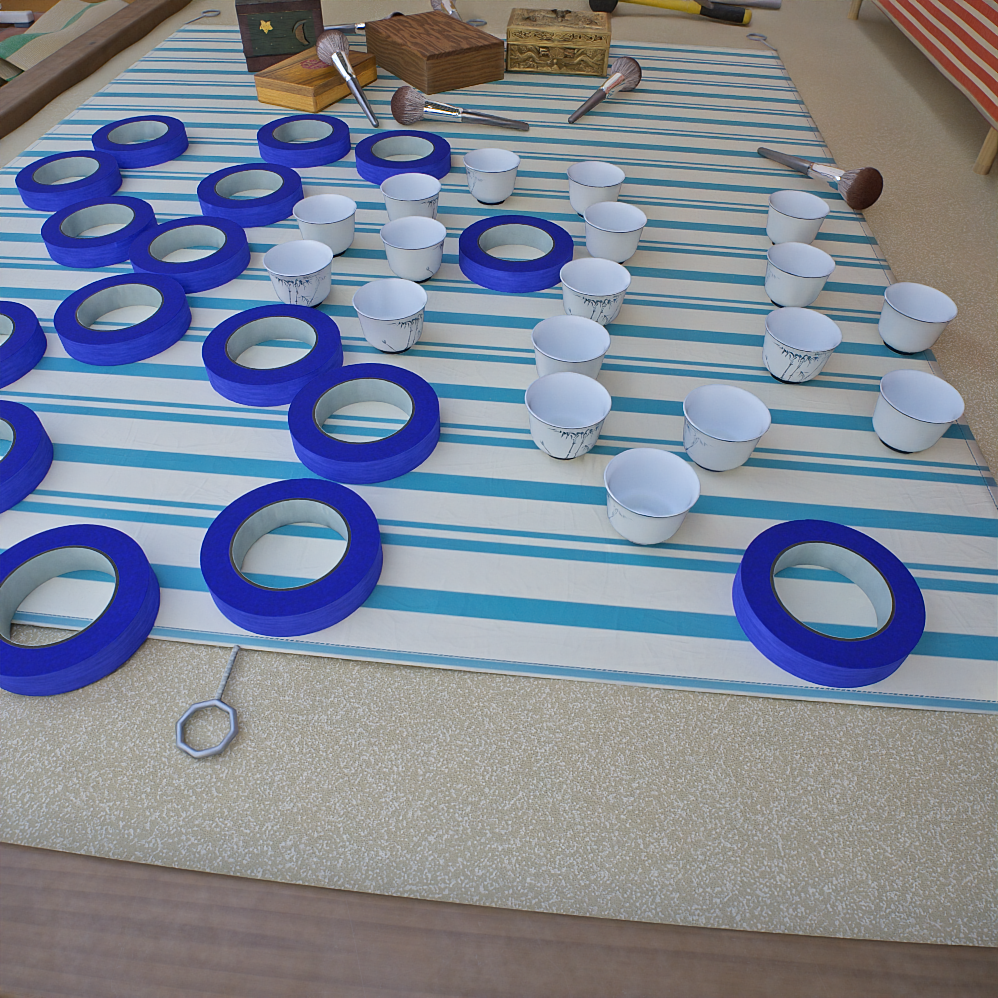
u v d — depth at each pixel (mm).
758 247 844
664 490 558
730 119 1102
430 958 345
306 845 406
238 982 336
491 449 613
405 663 479
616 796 427
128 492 575
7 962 337
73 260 787
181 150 986
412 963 344
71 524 552
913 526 564
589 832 413
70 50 1222
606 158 996
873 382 682
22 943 343
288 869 398
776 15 1514
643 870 401
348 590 487
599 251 786
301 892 364
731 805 427
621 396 661
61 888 361
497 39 1157
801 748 450
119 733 444
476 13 1475
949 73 1086
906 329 679
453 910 360
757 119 1105
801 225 798
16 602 498
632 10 1515
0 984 331
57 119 1088
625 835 413
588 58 1195
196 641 487
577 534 554
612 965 344
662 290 778
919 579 530
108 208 846
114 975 336
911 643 466
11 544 538
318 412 615
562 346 672
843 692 469
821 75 1258
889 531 560
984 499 584
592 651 487
